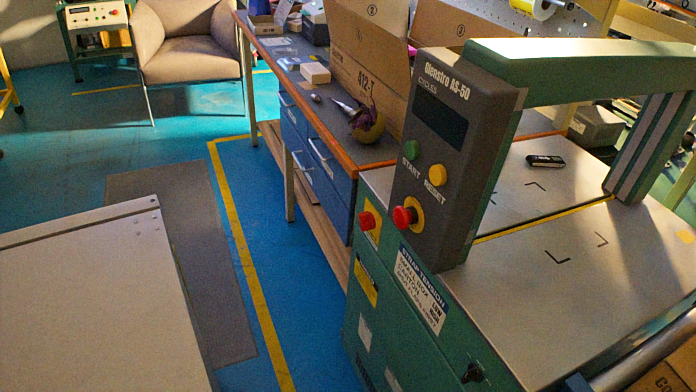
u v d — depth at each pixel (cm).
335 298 163.4
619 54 52.5
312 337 148.2
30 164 219.4
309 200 186.6
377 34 91.6
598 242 76.0
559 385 58.1
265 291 163.3
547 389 54.9
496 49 46.1
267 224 195.7
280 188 219.9
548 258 71.3
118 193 204.5
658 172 83.2
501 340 56.9
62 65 346.0
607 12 92.3
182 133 259.0
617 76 53.9
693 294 72.7
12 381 44.0
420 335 77.1
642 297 65.1
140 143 245.7
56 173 214.5
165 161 231.9
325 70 127.5
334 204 115.7
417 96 53.1
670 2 301.0
